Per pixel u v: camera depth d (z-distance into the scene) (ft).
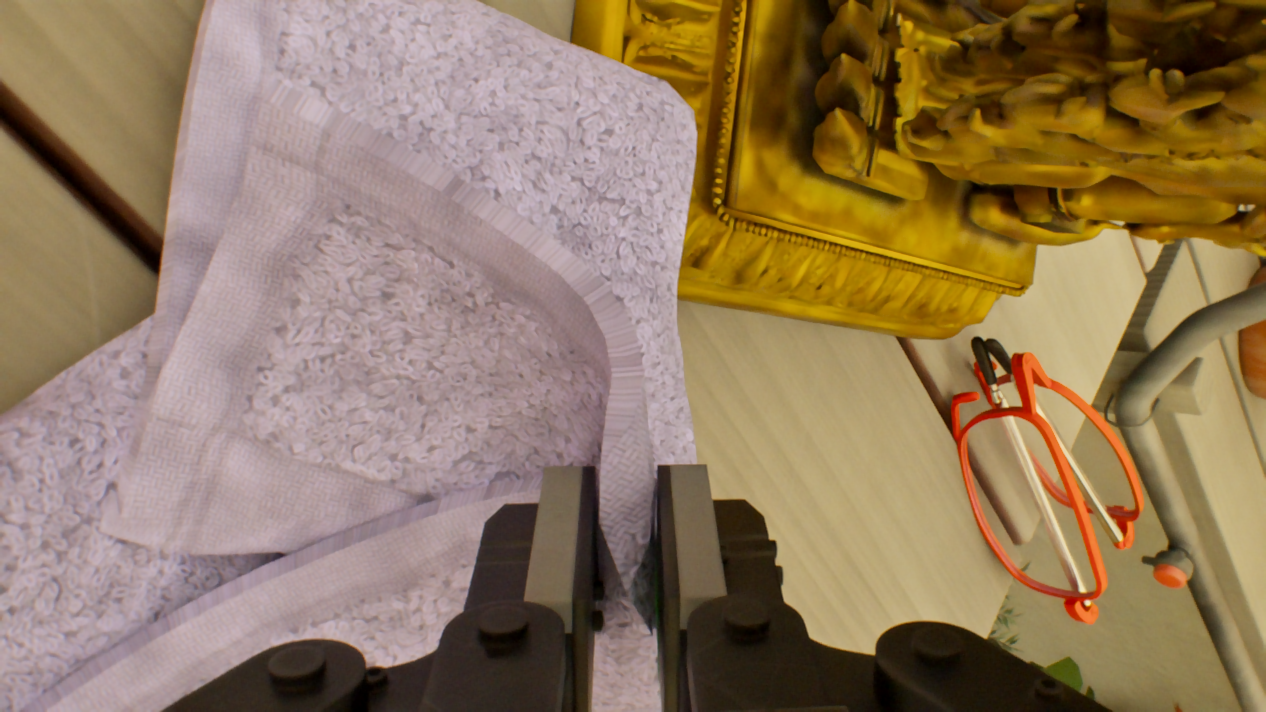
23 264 0.565
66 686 0.551
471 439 0.580
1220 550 2.242
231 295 0.531
